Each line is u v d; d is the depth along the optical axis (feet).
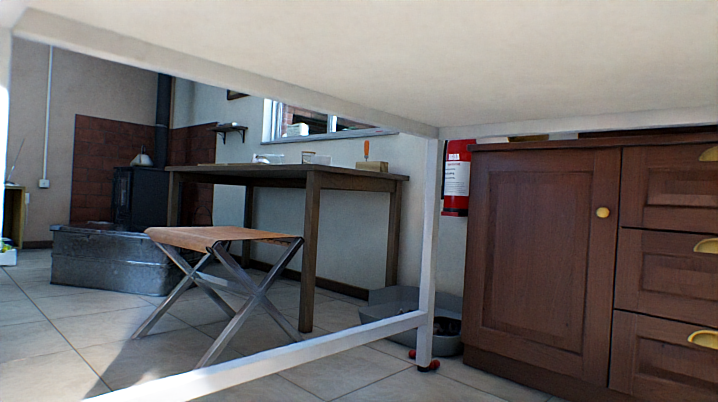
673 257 3.860
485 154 5.147
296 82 3.344
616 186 4.172
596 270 4.267
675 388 3.795
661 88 2.947
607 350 4.174
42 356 4.865
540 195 4.680
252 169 7.121
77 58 12.872
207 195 13.022
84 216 13.171
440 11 1.953
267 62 2.871
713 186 3.668
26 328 5.744
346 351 5.573
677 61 2.413
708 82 2.757
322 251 9.315
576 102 3.464
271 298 8.131
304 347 3.635
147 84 14.364
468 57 2.546
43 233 12.454
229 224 12.100
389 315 7.184
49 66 12.350
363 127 18.785
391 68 2.846
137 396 2.643
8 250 9.697
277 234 5.760
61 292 7.690
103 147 13.466
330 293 8.832
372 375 4.866
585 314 4.324
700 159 3.727
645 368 3.967
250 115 11.542
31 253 11.520
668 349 3.855
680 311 3.791
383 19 2.076
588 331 4.297
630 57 2.393
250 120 11.533
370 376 4.835
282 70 3.038
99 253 8.056
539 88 3.120
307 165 6.123
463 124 4.715
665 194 3.902
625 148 4.131
